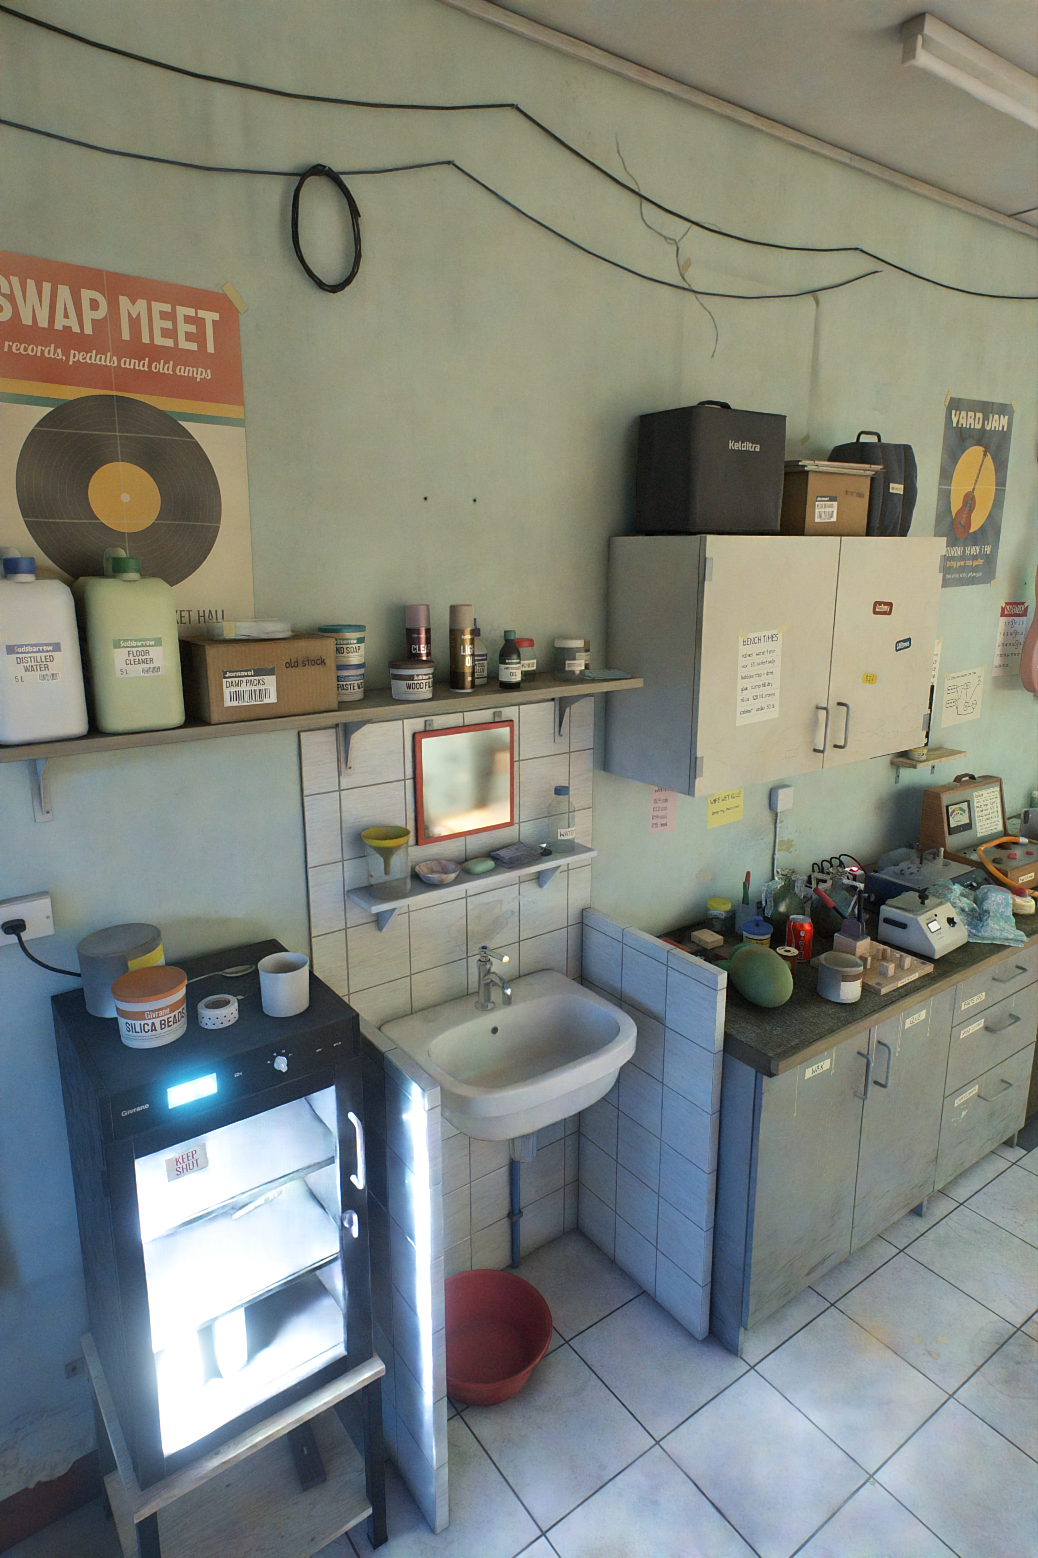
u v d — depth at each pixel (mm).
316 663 1574
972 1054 2545
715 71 1983
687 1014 2061
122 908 1651
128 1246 1342
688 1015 2059
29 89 1356
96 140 1415
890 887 2682
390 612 1859
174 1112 1345
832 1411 2014
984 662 3314
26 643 1302
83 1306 1749
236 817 1746
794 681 2184
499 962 2197
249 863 1779
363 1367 1659
